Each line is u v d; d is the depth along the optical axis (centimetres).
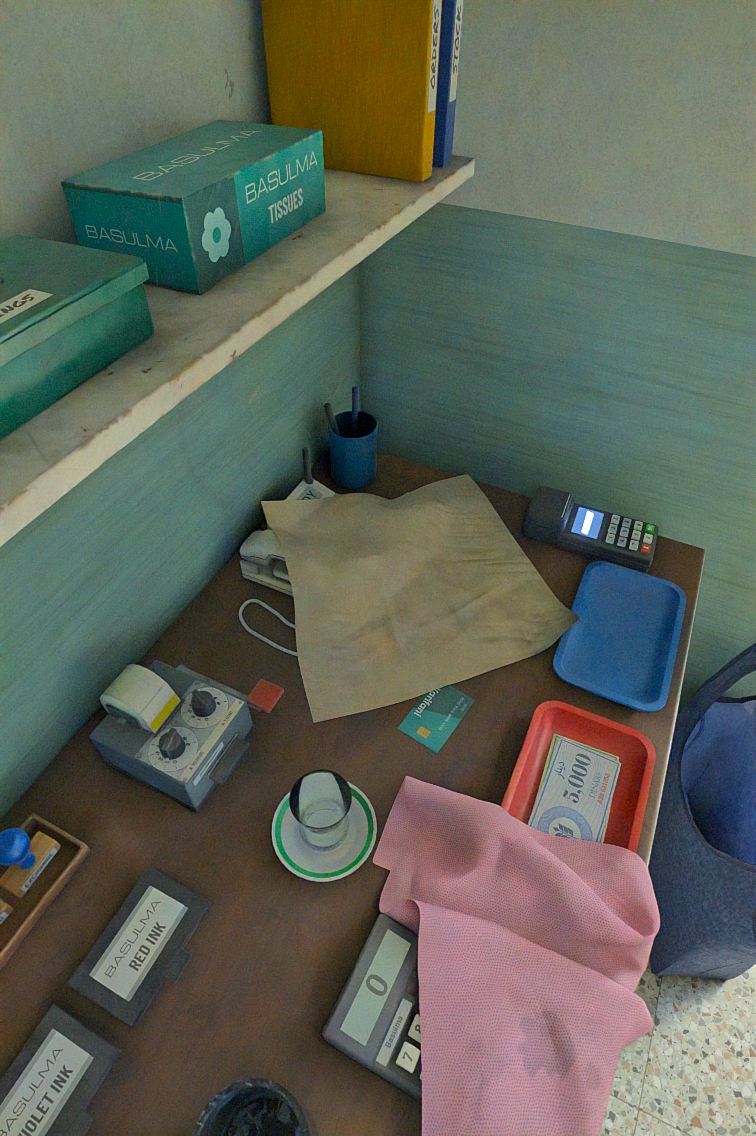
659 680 76.0
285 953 57.6
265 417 88.6
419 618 84.3
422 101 59.1
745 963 108.7
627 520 92.7
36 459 32.3
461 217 87.3
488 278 91.4
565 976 54.4
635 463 100.5
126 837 64.6
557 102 73.7
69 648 67.7
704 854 102.4
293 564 82.1
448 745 71.9
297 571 81.9
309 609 81.9
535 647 81.0
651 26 65.4
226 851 63.8
